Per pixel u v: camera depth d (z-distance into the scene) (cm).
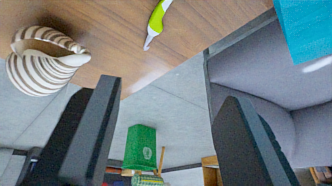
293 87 78.2
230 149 6.7
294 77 73.4
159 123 254.3
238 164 6.1
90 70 31.3
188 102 201.8
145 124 257.2
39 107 211.1
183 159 454.3
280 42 69.3
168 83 169.8
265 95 88.0
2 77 161.2
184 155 418.0
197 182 477.0
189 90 180.4
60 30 24.1
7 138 309.6
